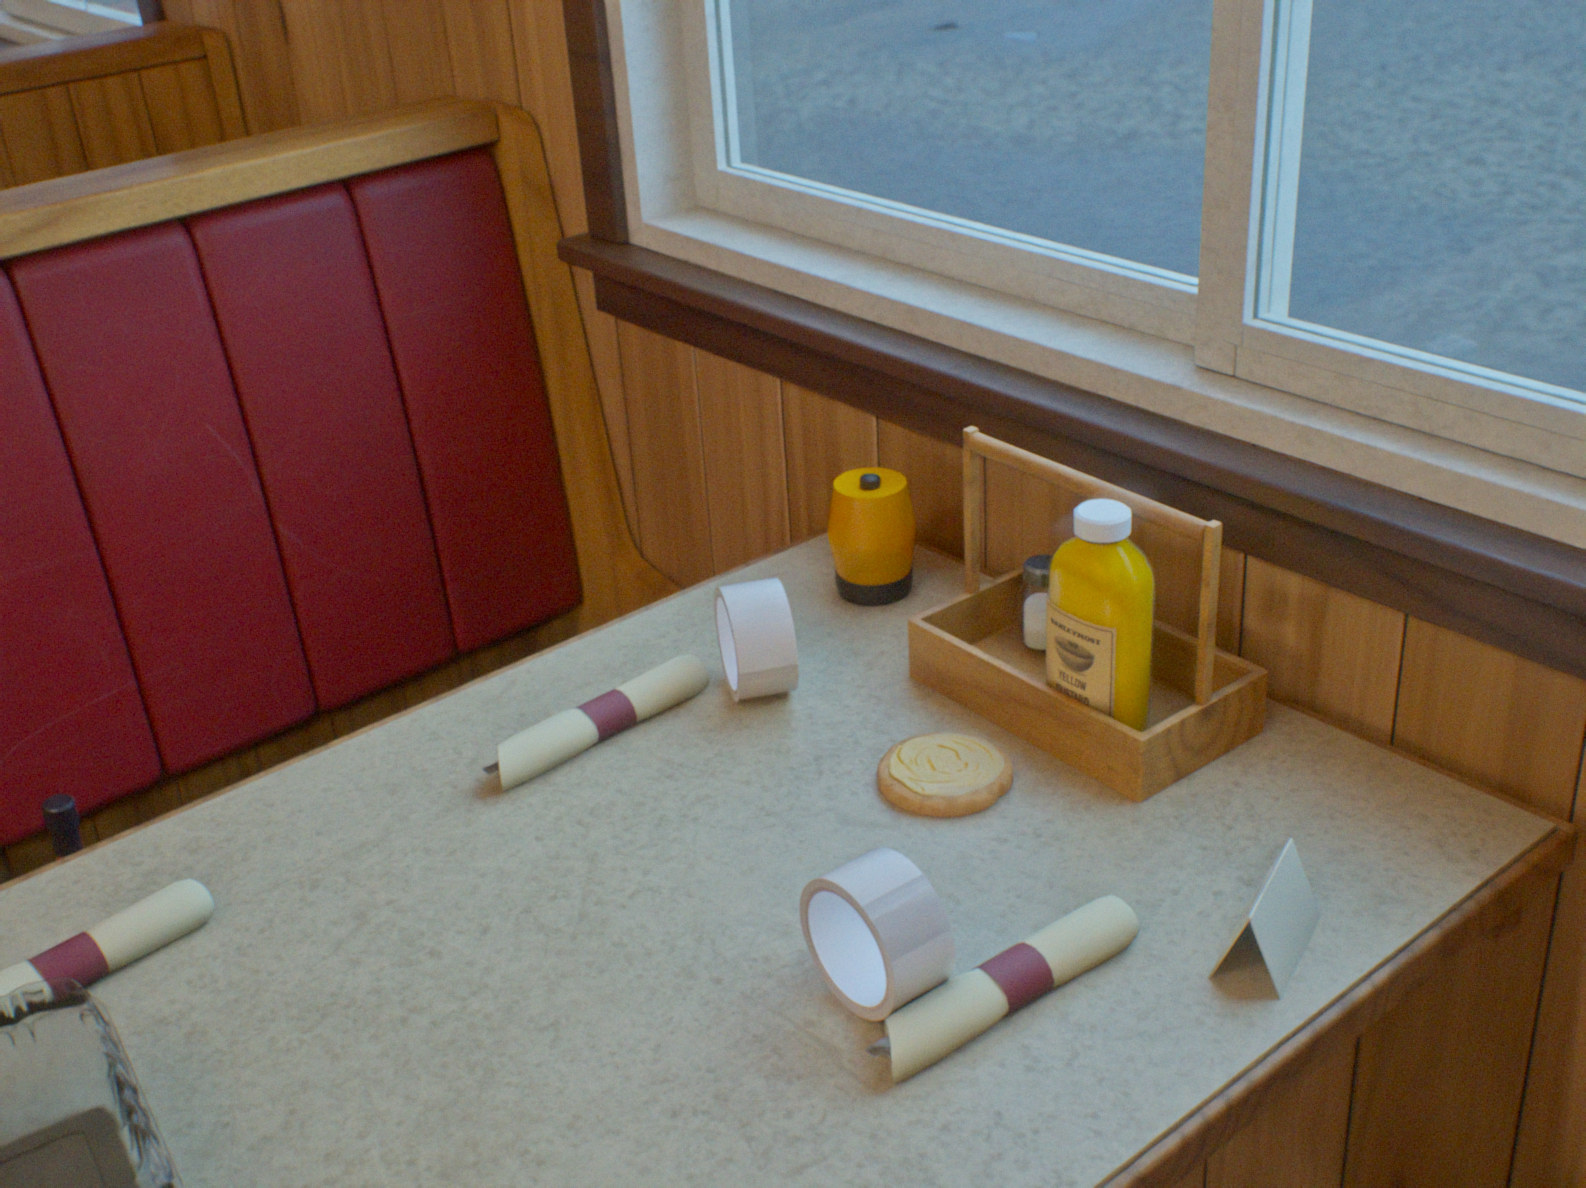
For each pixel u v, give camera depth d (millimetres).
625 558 2137
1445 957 1170
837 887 1086
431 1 2082
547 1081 1085
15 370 1729
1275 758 1341
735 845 1285
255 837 1329
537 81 1971
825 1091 1063
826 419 1782
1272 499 1320
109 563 1825
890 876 1090
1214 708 1318
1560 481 1225
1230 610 1458
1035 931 1181
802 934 1192
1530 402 1227
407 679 2253
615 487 2129
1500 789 1317
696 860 1272
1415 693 1345
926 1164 1009
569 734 1385
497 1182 1016
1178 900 1201
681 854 1279
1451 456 1270
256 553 1920
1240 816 1280
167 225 1806
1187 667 1404
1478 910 1181
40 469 1760
